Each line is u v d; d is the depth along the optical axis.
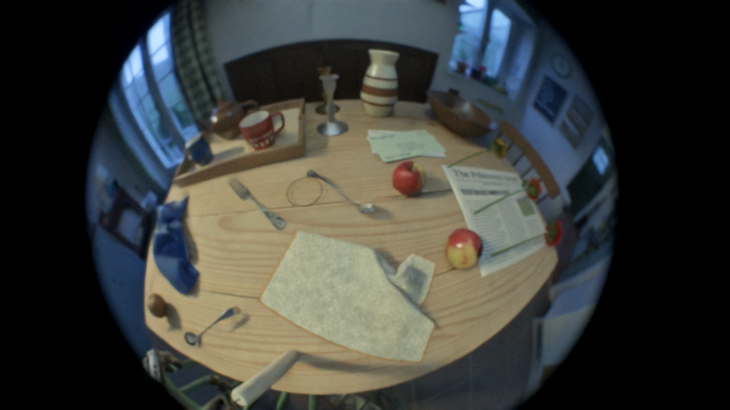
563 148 0.515
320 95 0.933
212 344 0.125
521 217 0.283
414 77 0.867
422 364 0.140
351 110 0.531
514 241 0.246
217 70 0.552
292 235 0.262
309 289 0.211
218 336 0.139
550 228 0.222
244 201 0.298
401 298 0.189
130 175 0.584
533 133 0.878
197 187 0.317
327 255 0.239
